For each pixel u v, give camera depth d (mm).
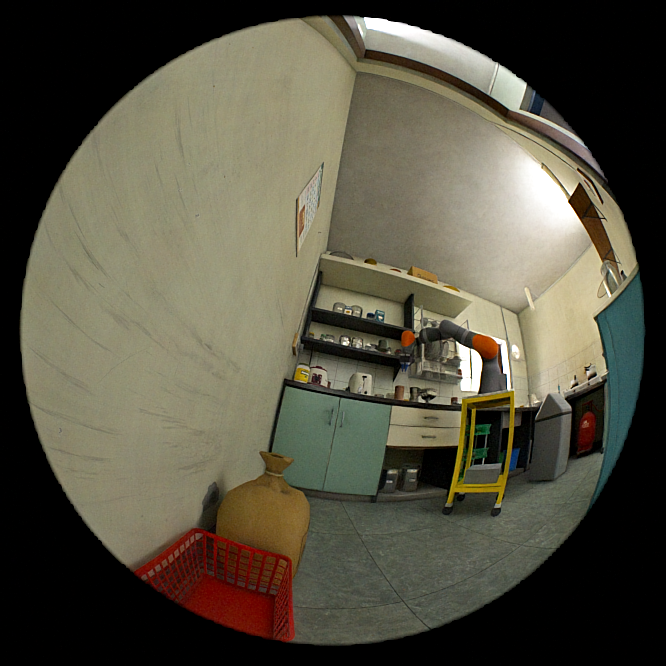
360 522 787
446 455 1447
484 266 2304
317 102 438
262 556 240
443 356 2064
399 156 1415
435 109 820
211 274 334
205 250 292
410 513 898
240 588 141
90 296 88
